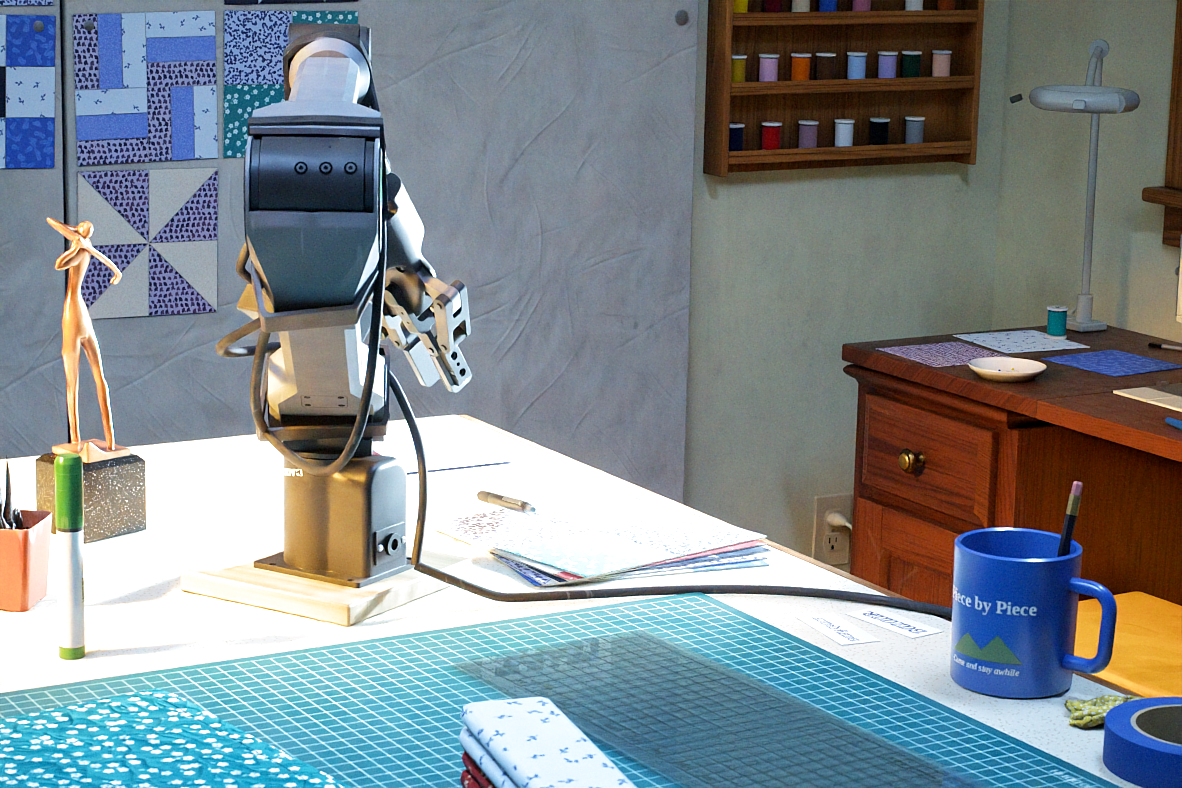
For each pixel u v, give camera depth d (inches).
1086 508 136.15
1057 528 135.37
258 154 62.08
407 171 138.38
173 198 131.82
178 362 133.71
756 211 152.36
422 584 72.82
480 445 91.99
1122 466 136.90
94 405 131.80
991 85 159.54
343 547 72.22
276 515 81.67
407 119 137.80
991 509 134.73
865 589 74.91
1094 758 61.14
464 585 72.27
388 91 136.93
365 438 72.61
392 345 139.86
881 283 158.05
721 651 68.33
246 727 61.55
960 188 159.80
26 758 58.14
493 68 139.86
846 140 152.72
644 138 145.55
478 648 68.10
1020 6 158.16
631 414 148.55
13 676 65.29
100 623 69.91
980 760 60.47
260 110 64.22
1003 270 161.65
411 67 137.35
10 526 70.86
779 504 157.22
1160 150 148.65
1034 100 135.70
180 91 130.94
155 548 77.50
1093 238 154.20
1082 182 154.63
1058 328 145.83
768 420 155.63
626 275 146.63
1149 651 126.94
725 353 153.12
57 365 130.40
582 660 66.88
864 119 154.72
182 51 130.60
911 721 63.11
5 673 65.51
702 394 152.83
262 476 86.70
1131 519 137.94
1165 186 147.69
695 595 73.47
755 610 72.55
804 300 155.34
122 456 78.64
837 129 152.81
